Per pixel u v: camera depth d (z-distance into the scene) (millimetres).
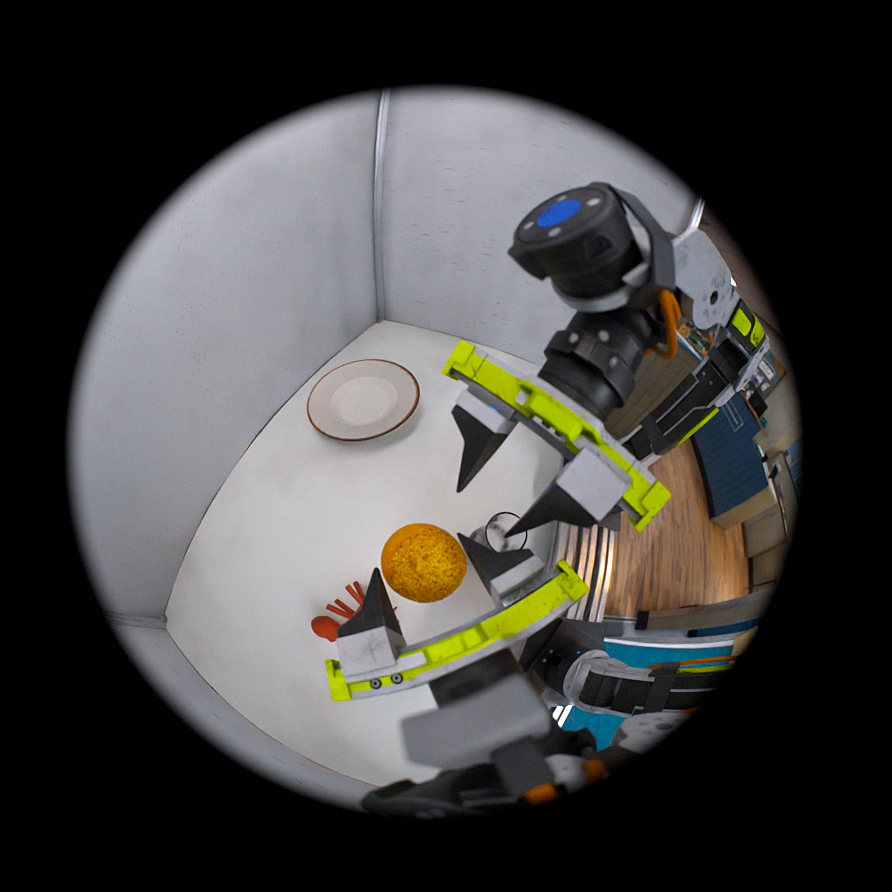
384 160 271
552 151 145
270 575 324
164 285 108
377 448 498
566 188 232
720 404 138
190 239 97
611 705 88
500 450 523
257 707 149
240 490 403
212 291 210
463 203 375
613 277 61
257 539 356
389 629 118
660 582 906
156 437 203
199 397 284
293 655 248
